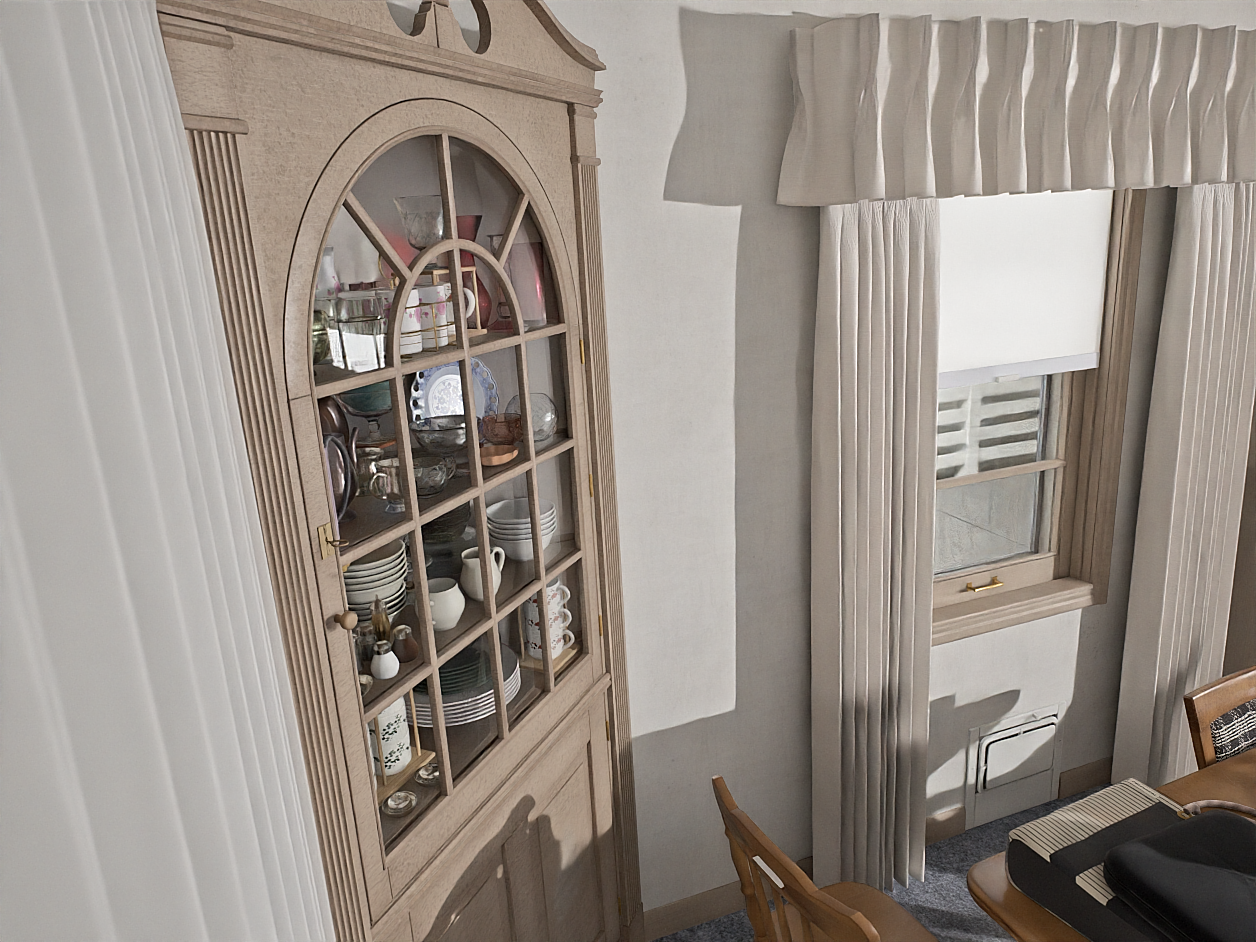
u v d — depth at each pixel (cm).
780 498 207.5
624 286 181.9
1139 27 190.0
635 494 193.8
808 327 199.6
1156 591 242.8
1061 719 259.2
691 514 200.0
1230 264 226.2
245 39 95.4
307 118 104.2
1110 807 141.7
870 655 212.1
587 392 175.5
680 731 212.7
